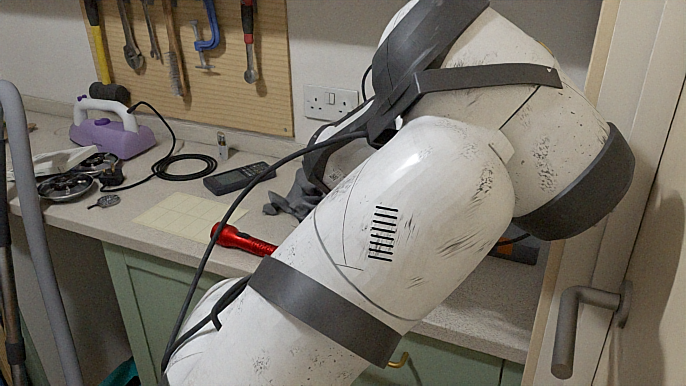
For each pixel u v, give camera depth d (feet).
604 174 1.192
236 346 1.201
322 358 1.153
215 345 1.236
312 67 4.214
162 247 3.508
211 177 4.231
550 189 1.214
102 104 4.637
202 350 1.408
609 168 1.195
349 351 1.153
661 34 1.611
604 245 1.983
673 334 1.186
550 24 3.375
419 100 1.189
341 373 1.192
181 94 4.717
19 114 3.585
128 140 4.591
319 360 1.155
